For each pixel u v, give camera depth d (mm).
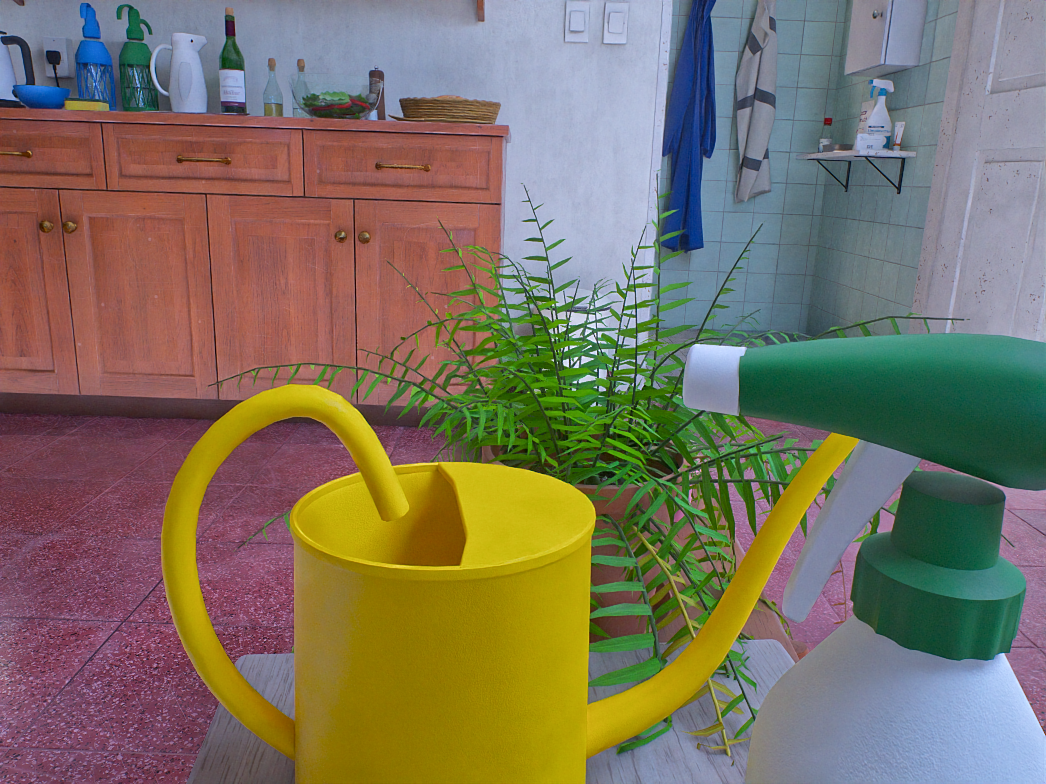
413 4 2456
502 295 615
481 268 610
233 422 289
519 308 624
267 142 2128
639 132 2553
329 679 291
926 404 178
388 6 2457
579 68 2504
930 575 186
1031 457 173
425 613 274
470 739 287
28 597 1368
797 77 3854
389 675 280
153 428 2276
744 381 195
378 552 367
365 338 2260
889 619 191
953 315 2557
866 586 197
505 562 275
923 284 2770
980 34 2418
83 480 1884
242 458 2066
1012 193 2278
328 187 2154
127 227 2183
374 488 305
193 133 2118
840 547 199
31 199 2160
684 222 3923
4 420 2297
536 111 2536
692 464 521
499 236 2188
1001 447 175
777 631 603
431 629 275
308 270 2212
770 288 4113
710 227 4034
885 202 3305
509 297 2687
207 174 2151
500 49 2489
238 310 2244
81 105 2124
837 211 3808
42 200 2161
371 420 2373
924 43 3017
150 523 1670
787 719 208
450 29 2474
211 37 2478
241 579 1457
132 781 967
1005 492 2023
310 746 306
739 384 196
